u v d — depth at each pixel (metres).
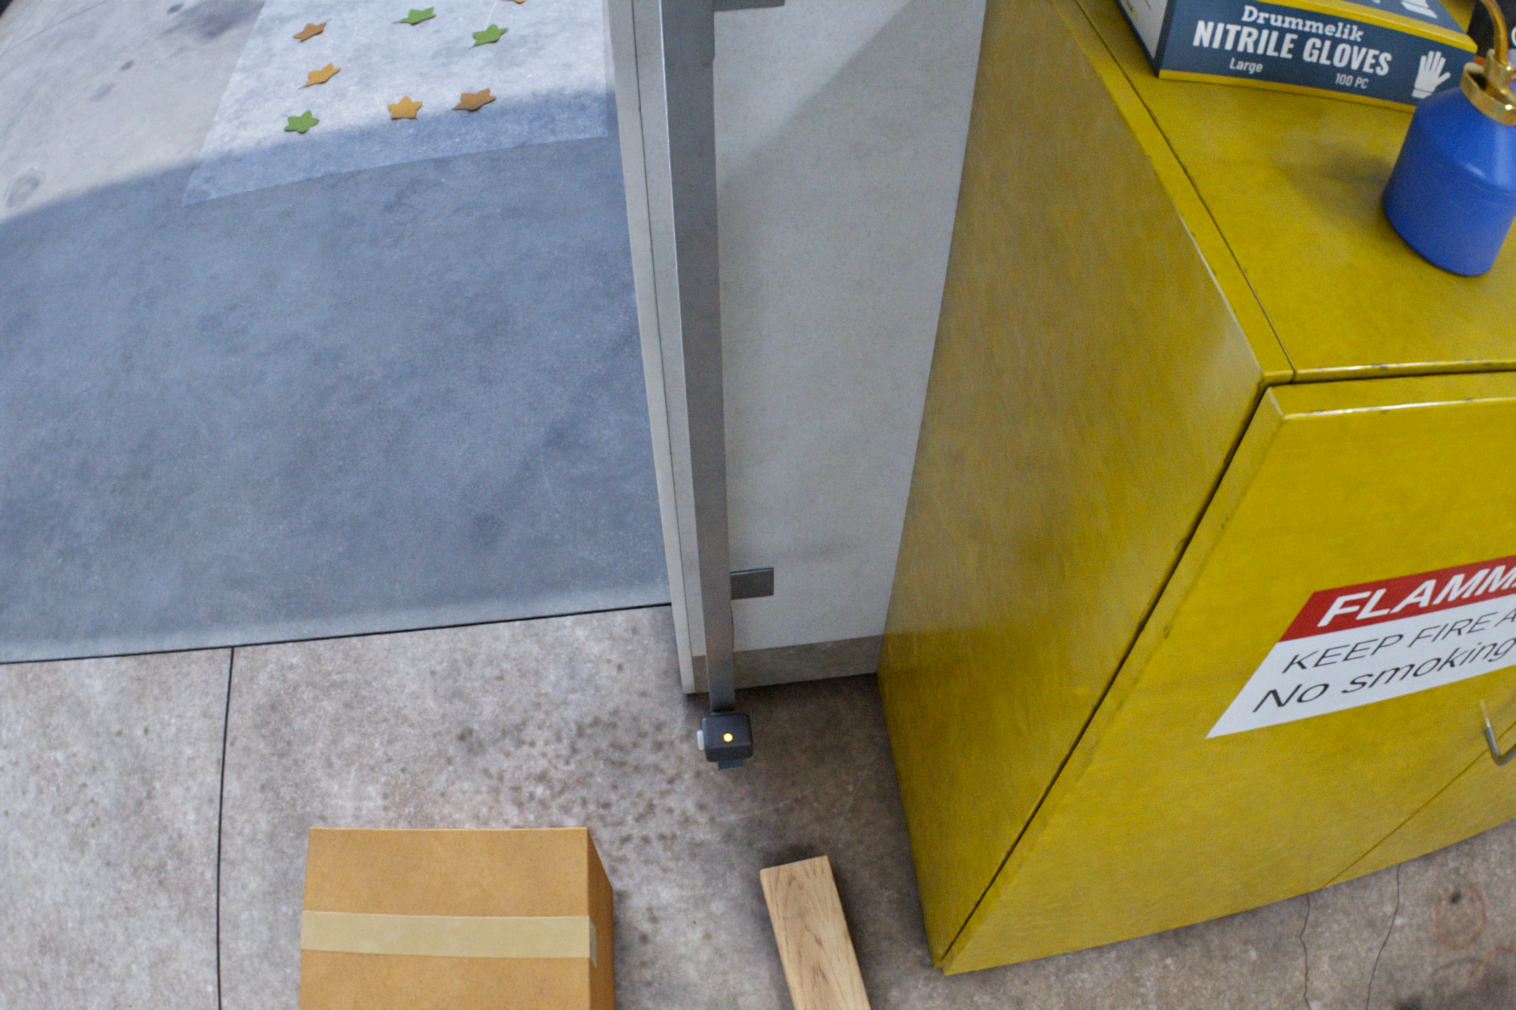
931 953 1.397
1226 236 0.526
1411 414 0.475
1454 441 0.500
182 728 1.569
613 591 1.717
